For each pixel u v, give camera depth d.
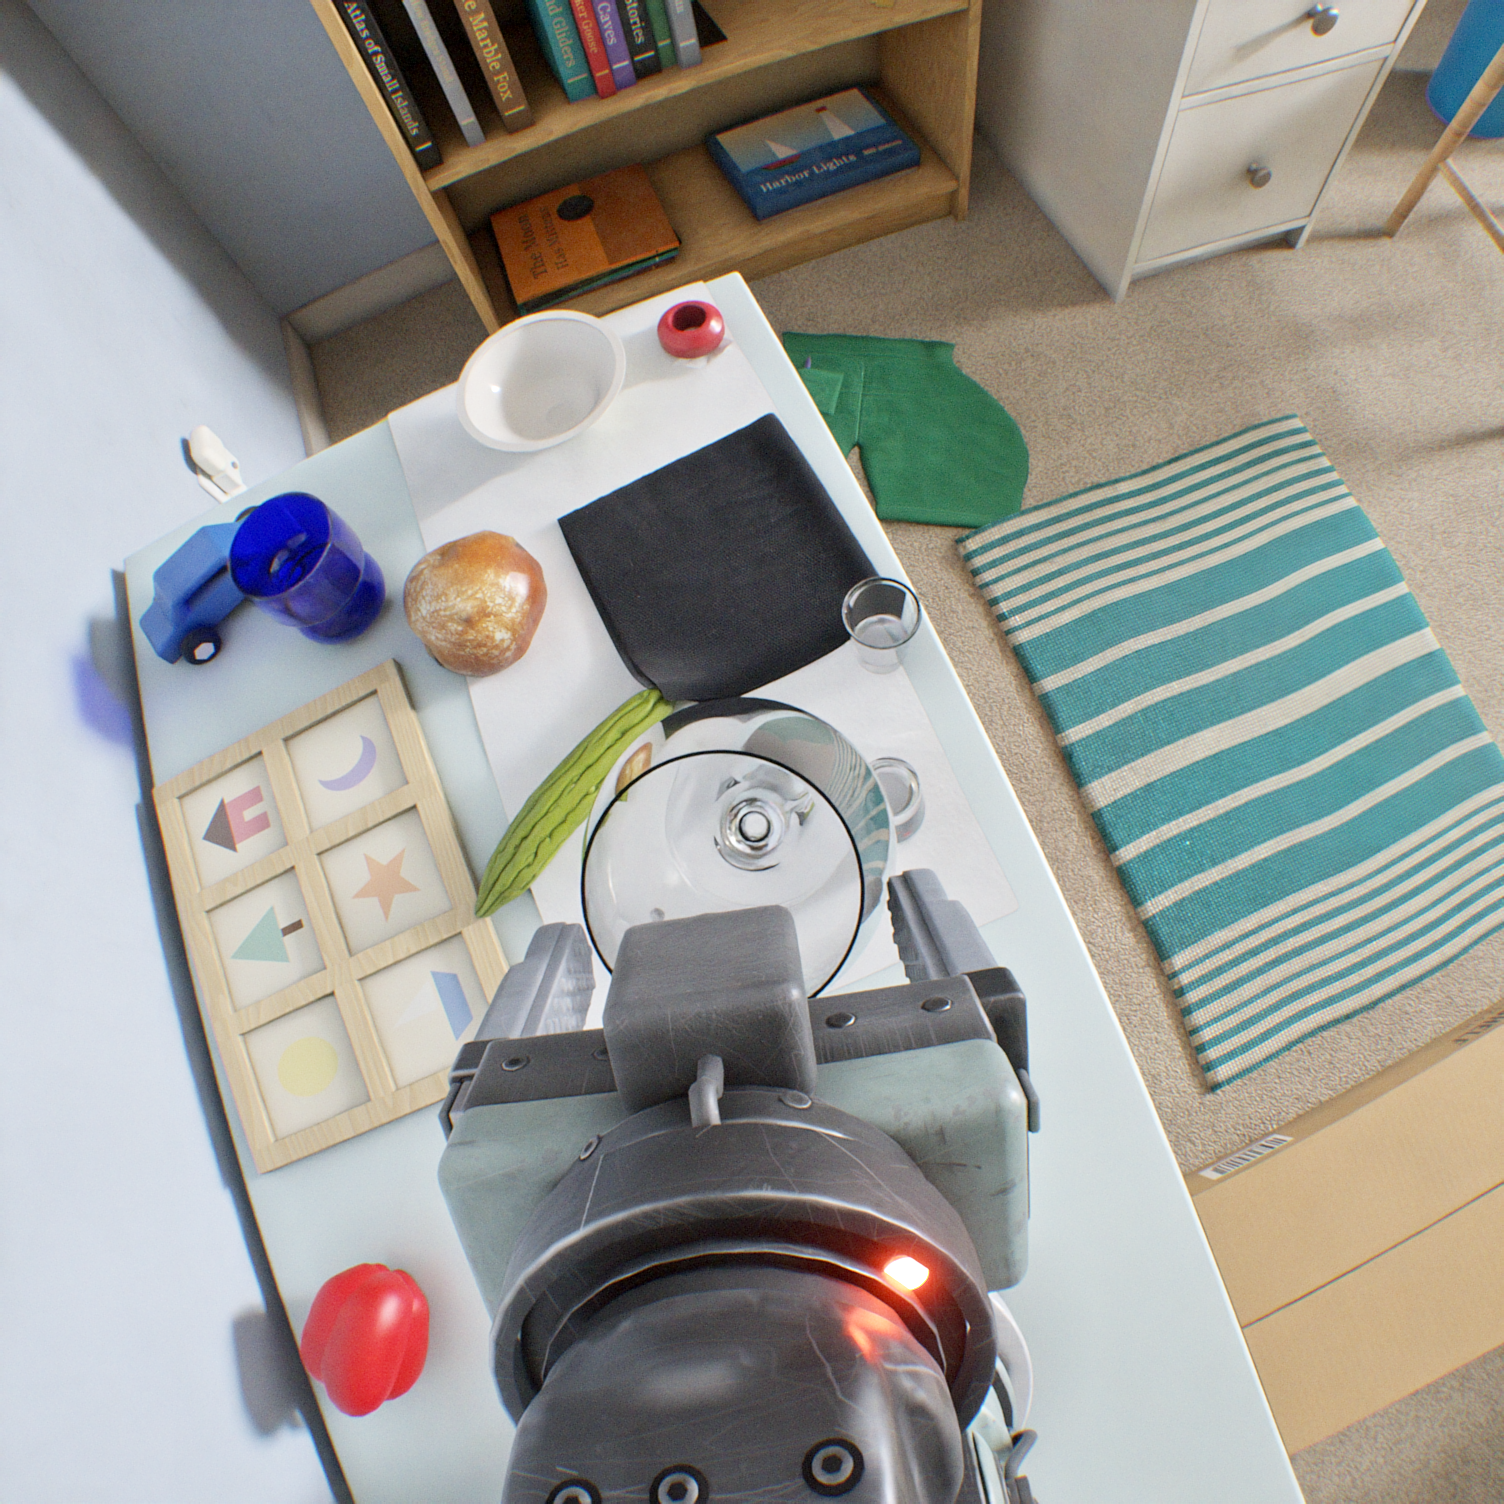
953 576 1.307
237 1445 0.498
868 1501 0.064
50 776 0.600
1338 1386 0.891
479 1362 0.561
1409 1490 0.927
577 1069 0.141
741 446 0.687
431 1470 0.545
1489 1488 0.912
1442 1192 0.925
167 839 0.671
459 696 0.675
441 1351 0.565
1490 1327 0.876
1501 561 1.196
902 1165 0.104
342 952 0.629
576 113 1.077
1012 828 0.599
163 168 1.165
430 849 0.645
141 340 0.956
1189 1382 0.499
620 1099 0.123
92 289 0.871
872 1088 0.123
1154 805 1.186
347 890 0.646
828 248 1.465
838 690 0.636
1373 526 1.238
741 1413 0.074
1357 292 1.337
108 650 0.724
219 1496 0.463
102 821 0.643
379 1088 0.603
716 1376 0.078
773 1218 0.096
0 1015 0.477
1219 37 0.925
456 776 0.661
